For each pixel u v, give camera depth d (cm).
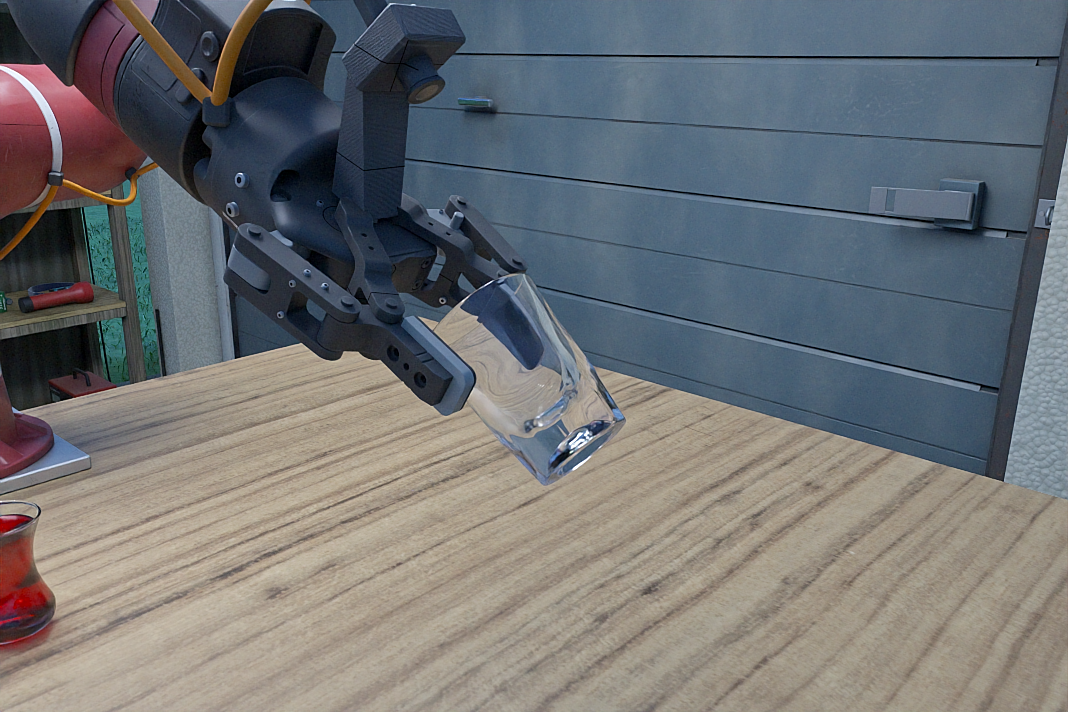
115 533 84.9
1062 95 129.1
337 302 35.1
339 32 233.8
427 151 221.6
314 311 268.6
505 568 79.8
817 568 80.5
